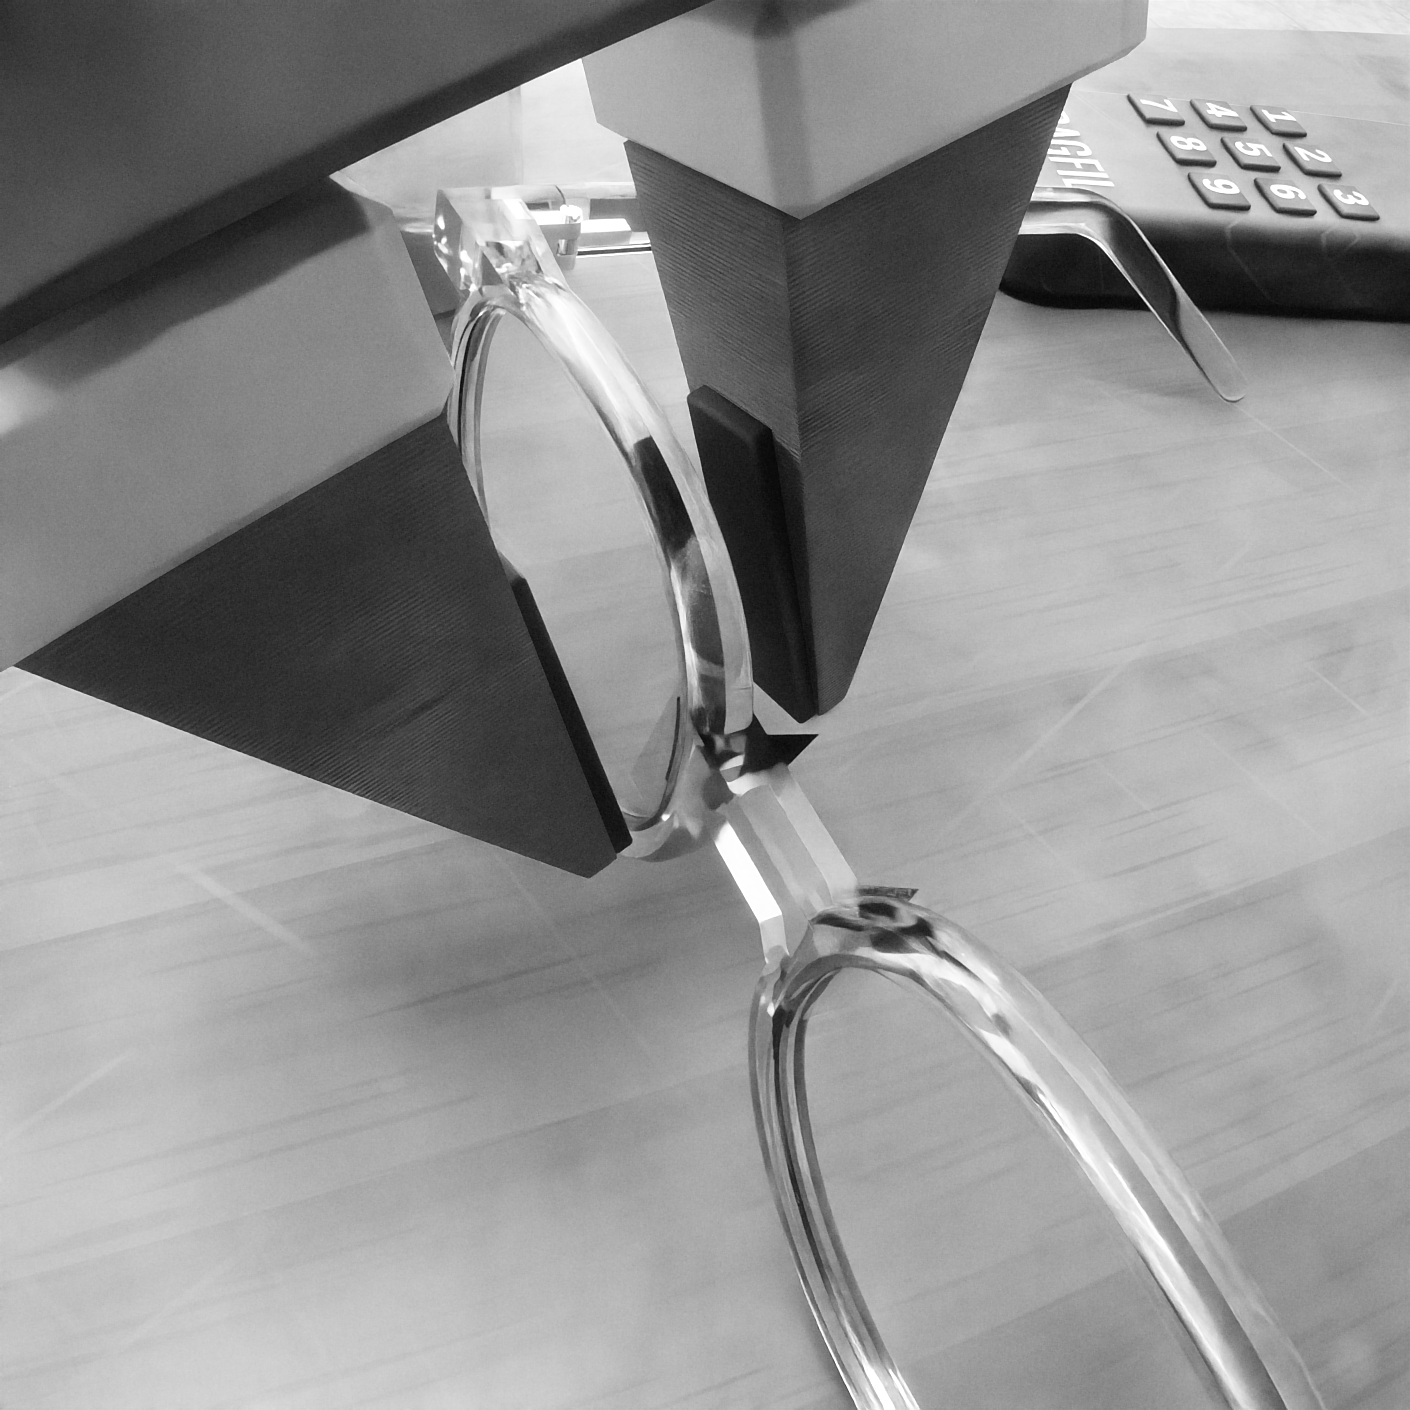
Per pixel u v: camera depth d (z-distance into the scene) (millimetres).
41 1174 91
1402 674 140
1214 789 126
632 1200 96
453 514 62
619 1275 92
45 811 111
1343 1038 110
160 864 109
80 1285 87
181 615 55
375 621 63
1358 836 124
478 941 108
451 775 76
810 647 95
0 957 102
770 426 79
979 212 72
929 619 137
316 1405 84
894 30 56
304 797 115
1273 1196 100
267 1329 87
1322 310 185
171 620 55
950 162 68
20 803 112
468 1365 87
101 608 51
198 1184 93
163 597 54
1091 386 168
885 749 126
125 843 110
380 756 71
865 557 90
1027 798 123
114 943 104
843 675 100
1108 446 160
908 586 140
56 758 115
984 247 75
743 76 56
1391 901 120
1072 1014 109
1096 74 235
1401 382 178
